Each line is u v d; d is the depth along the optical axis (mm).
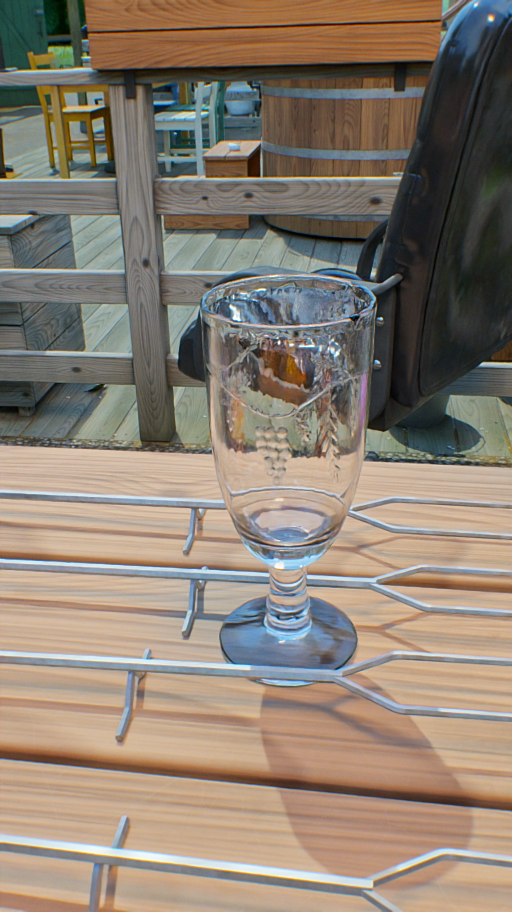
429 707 366
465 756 370
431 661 397
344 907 308
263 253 4300
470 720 389
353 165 4241
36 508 572
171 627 455
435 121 1125
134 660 399
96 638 449
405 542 521
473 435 2363
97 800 354
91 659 402
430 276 1231
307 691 409
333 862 325
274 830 338
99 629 456
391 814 343
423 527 536
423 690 407
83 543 531
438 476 595
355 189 2013
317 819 342
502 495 569
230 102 9497
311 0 1783
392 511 554
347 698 404
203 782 361
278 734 385
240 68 1902
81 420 2533
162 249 2196
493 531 529
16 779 365
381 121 4121
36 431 2473
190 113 6475
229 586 487
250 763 370
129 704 397
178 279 2184
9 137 9368
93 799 355
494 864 299
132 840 336
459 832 335
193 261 4196
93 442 2399
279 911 307
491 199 1290
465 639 439
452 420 2461
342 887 291
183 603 474
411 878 318
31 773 368
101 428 2478
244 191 2055
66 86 6120
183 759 374
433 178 1158
